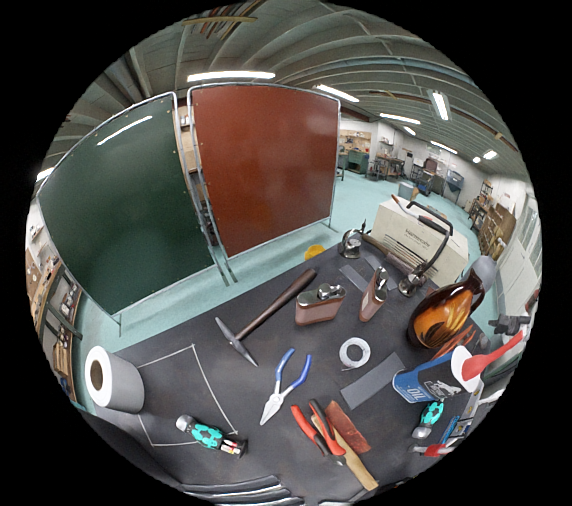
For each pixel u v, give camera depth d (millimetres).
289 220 1689
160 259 1069
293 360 269
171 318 1174
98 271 683
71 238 390
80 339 579
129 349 236
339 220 2339
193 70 789
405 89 877
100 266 688
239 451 102
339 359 263
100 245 639
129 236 803
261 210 1418
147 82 472
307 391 219
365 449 88
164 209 902
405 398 160
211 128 767
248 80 1443
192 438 116
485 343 134
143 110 393
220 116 741
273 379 240
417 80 494
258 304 372
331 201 1905
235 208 1257
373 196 3239
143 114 414
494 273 234
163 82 740
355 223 2275
